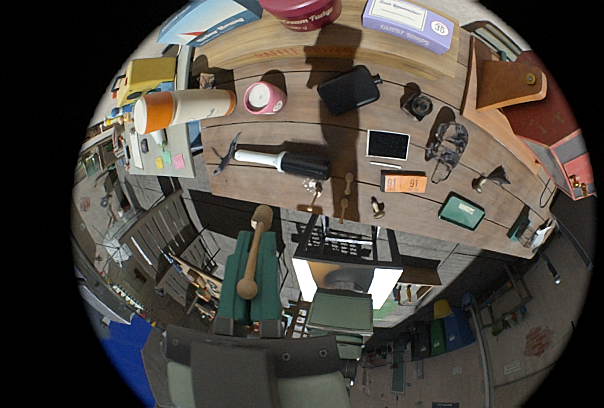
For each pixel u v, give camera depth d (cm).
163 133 32.9
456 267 160.5
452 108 24.5
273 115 32.8
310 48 17.5
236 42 13.2
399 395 273.2
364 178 40.8
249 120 33.8
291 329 121.5
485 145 26.8
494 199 35.1
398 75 23.1
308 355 5.5
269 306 7.6
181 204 155.2
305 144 37.2
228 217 162.7
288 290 247.2
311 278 68.8
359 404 454.3
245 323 7.4
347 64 23.4
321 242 123.8
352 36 13.7
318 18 9.8
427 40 10.0
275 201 49.5
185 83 23.2
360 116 31.2
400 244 149.1
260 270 9.1
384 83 25.1
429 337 266.0
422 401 180.3
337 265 59.9
